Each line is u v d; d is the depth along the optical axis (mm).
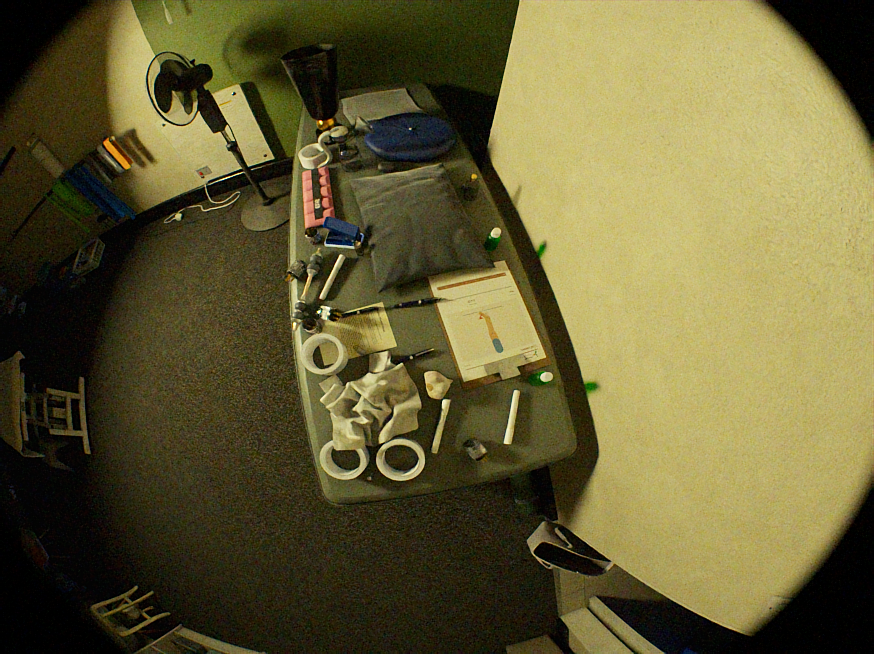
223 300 1350
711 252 281
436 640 733
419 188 784
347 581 892
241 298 1356
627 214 436
